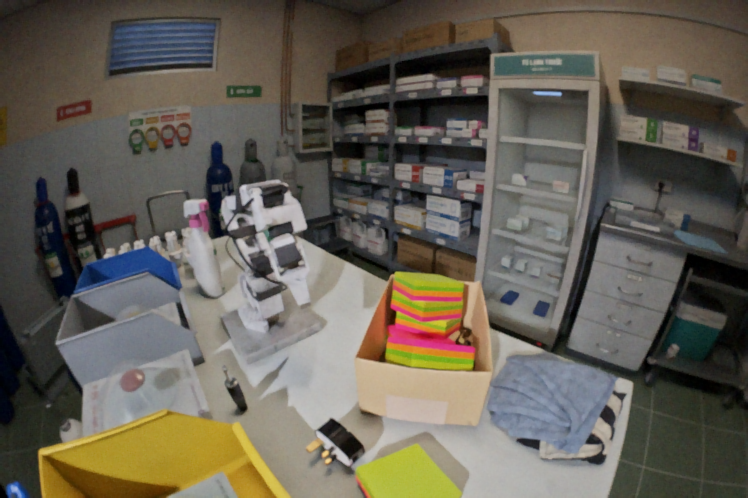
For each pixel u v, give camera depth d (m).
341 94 2.732
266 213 0.326
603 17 1.291
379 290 0.649
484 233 1.665
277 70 2.236
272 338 0.438
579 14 1.394
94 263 0.404
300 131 2.459
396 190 2.592
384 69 2.465
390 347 0.334
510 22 1.747
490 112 1.458
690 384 1.028
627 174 1.509
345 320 0.534
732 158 0.833
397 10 2.385
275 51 2.157
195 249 0.523
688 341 1.047
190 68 1.701
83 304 0.290
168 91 1.570
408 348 0.293
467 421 0.306
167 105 1.600
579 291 1.900
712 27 0.764
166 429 0.163
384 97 2.169
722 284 0.829
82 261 1.119
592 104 1.088
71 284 1.059
